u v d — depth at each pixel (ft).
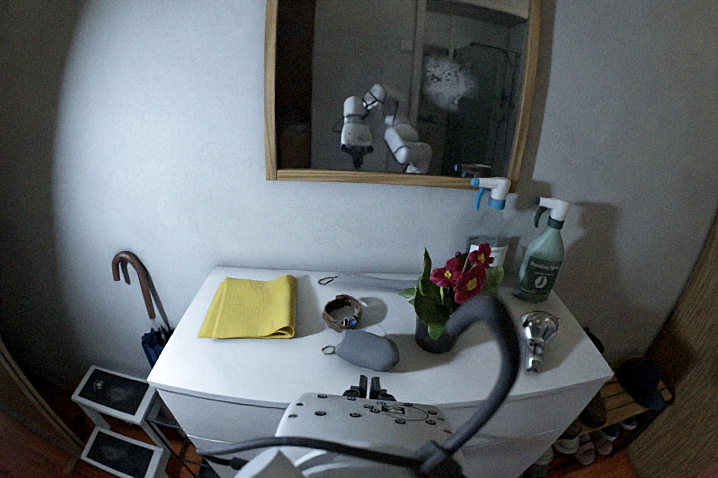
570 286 2.456
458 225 2.138
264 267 2.247
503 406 1.404
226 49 1.540
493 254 1.922
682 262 2.441
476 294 1.424
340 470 0.267
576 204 2.081
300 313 1.839
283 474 0.231
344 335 1.497
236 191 1.968
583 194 2.043
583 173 1.964
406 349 1.628
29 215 1.919
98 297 2.375
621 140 1.832
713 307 2.114
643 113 1.717
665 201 2.077
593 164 1.929
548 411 1.498
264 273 2.184
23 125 1.524
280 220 2.078
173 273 2.255
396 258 2.245
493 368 1.502
